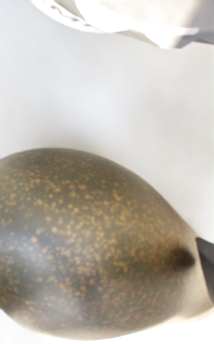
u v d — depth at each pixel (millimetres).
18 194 150
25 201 148
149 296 161
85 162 162
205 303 198
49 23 198
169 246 167
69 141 210
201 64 212
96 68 205
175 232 172
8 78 200
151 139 216
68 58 202
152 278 160
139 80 209
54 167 156
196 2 98
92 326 157
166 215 172
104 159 171
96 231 148
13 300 155
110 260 149
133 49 206
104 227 149
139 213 158
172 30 98
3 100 202
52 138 209
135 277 154
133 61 207
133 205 158
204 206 228
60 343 231
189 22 98
